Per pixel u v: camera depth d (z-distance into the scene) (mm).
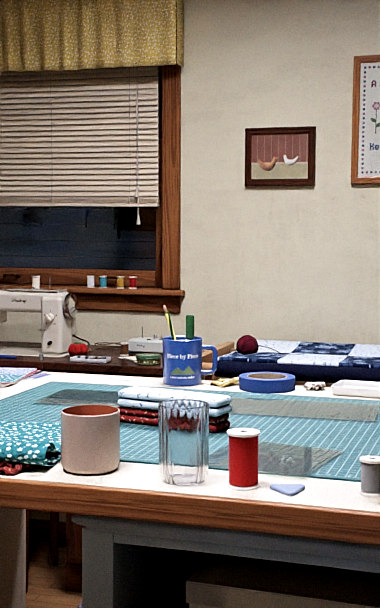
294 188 3551
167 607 1638
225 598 1398
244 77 3574
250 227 3610
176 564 1677
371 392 1915
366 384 2001
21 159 3862
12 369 2207
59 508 1300
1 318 3611
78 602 3310
